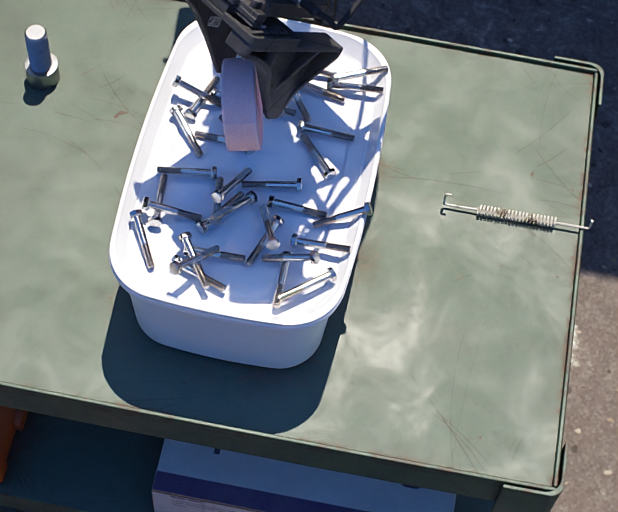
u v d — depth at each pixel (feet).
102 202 3.945
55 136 4.051
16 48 4.208
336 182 3.625
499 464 3.597
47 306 3.769
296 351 3.587
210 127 3.697
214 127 3.699
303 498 4.237
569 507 6.108
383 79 3.762
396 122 4.134
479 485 3.605
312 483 4.263
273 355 3.598
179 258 3.463
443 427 3.643
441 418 3.656
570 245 3.945
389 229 3.944
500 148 4.104
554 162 4.088
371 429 3.631
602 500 6.131
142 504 4.420
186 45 3.801
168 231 3.528
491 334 3.789
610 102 7.255
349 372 3.712
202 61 3.803
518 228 3.966
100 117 4.093
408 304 3.825
